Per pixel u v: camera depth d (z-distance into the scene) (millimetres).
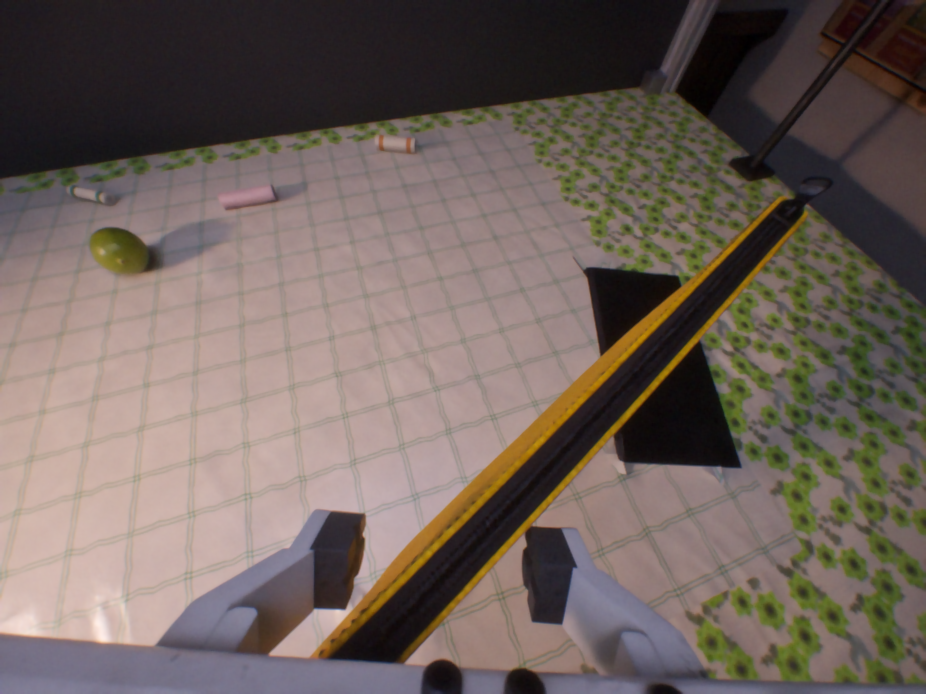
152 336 434
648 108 765
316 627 300
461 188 599
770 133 1070
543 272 513
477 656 296
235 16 503
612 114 745
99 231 434
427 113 709
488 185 607
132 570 315
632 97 786
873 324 494
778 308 500
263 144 640
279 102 611
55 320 439
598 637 79
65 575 310
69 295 459
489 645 300
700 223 584
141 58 506
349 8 536
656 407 403
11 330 429
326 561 84
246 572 74
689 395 416
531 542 97
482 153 652
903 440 409
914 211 820
